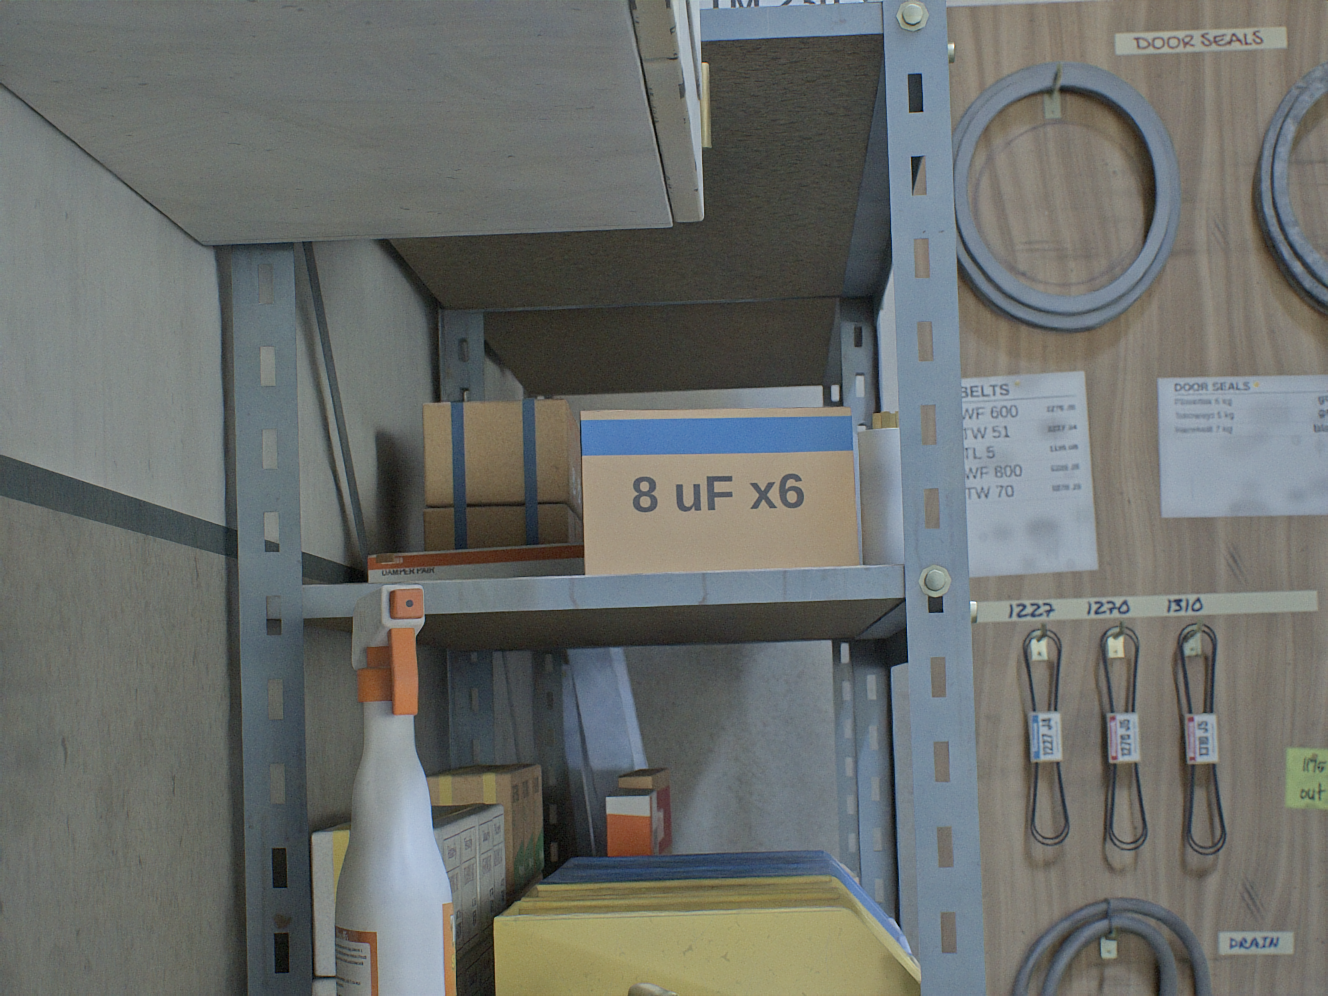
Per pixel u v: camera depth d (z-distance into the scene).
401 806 1.618
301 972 1.788
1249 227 4.561
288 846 1.793
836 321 3.352
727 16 1.821
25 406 1.347
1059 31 4.593
